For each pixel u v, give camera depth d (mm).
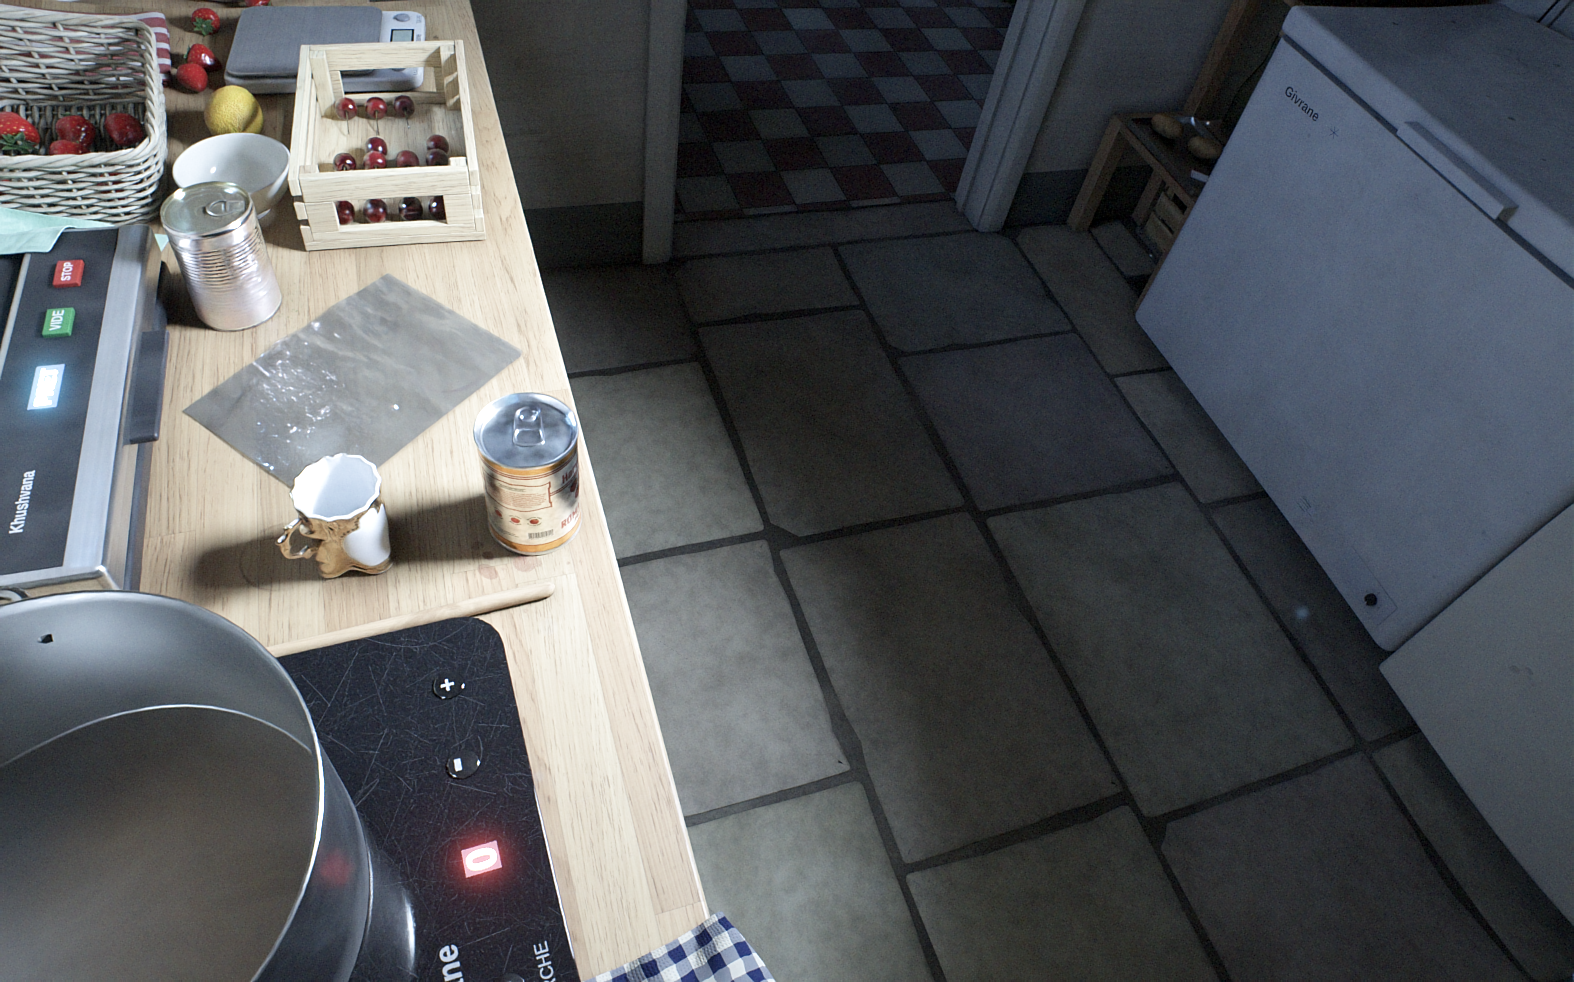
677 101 2051
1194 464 2208
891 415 2162
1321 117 1820
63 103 1020
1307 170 1875
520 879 557
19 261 797
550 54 1893
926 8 3454
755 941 1437
